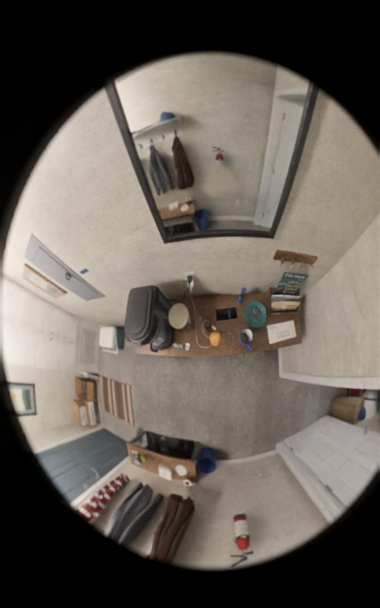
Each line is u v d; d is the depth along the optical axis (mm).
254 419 1318
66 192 112
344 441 435
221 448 1224
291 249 502
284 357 1368
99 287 680
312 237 404
